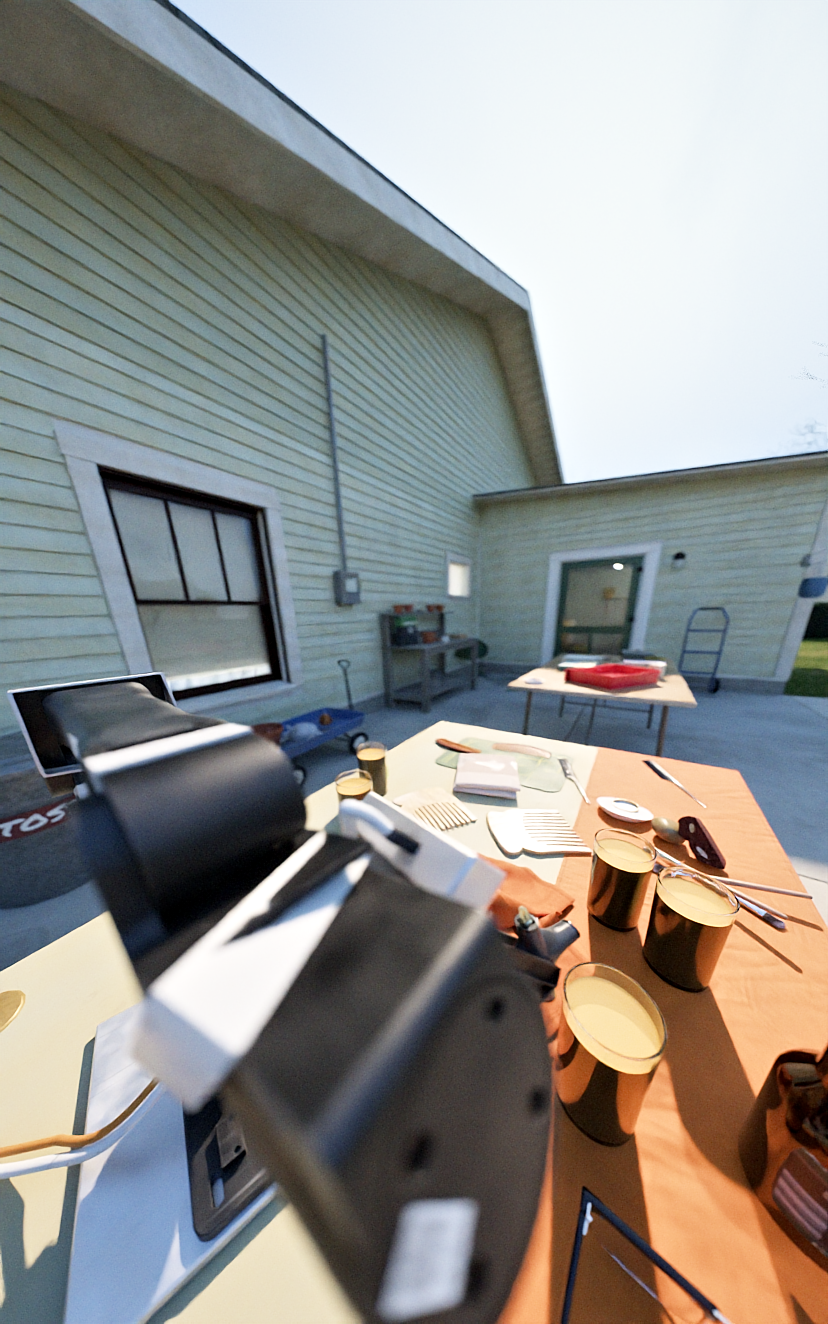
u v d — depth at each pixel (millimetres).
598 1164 237
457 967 77
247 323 1926
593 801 680
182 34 1168
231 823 108
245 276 1889
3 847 1087
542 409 5225
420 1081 62
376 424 2877
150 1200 221
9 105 1189
